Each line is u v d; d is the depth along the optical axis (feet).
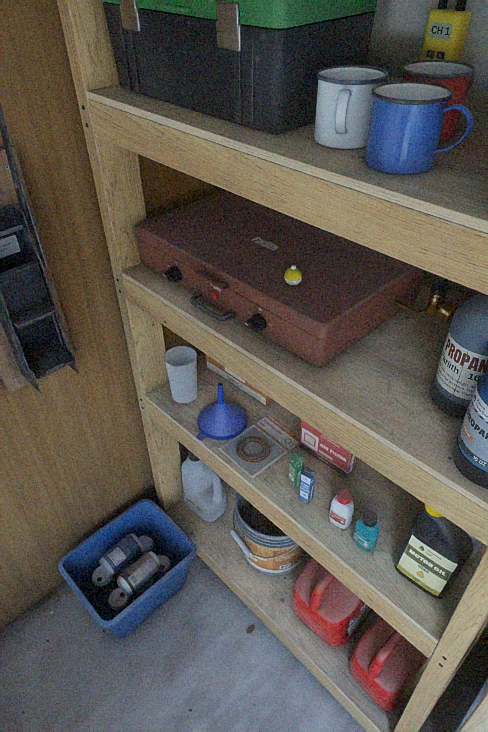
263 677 4.813
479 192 1.880
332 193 2.101
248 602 5.130
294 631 4.795
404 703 4.365
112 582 5.173
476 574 2.528
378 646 4.254
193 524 5.645
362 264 3.201
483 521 2.334
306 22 2.196
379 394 2.797
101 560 5.062
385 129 1.942
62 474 4.761
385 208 1.955
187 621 5.196
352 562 3.403
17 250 3.417
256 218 3.715
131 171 3.507
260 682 4.783
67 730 4.537
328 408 2.772
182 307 3.454
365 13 2.515
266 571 5.143
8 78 3.004
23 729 4.552
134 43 2.799
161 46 2.659
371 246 2.081
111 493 5.389
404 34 3.135
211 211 3.813
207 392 4.642
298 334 2.899
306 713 4.599
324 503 3.745
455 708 4.625
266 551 4.877
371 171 2.054
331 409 2.757
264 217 3.725
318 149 2.258
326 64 2.400
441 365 2.618
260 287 3.017
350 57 2.491
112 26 2.863
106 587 5.128
